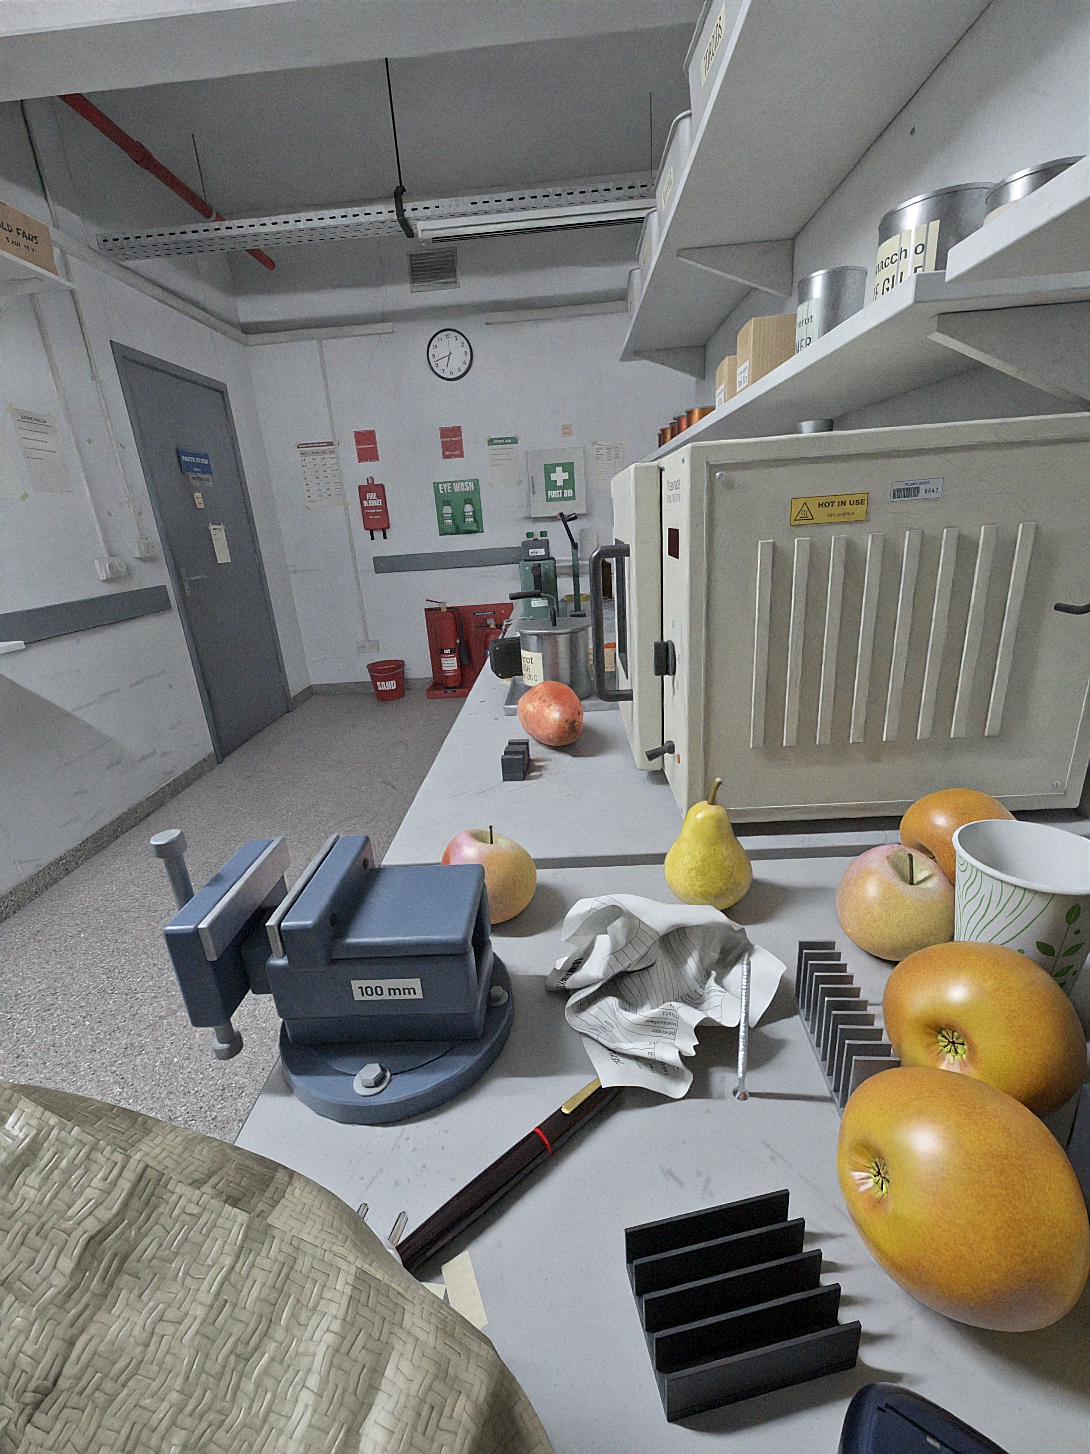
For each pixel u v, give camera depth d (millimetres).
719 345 1843
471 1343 165
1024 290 446
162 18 1629
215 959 340
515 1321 254
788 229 1190
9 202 2308
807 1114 331
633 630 678
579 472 4110
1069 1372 228
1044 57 600
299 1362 153
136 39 1691
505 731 956
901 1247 229
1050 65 593
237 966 371
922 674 548
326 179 3550
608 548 671
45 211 2515
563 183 3734
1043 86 603
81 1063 1538
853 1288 257
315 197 3733
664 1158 314
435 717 4063
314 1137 338
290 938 334
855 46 714
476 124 3154
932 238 558
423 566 4470
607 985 416
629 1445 218
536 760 834
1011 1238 211
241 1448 142
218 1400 147
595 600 688
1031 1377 228
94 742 2619
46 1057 1564
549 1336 249
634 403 4103
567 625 1048
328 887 363
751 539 516
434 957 349
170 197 3354
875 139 906
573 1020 396
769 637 542
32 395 2405
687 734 574
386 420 4187
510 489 4301
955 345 492
